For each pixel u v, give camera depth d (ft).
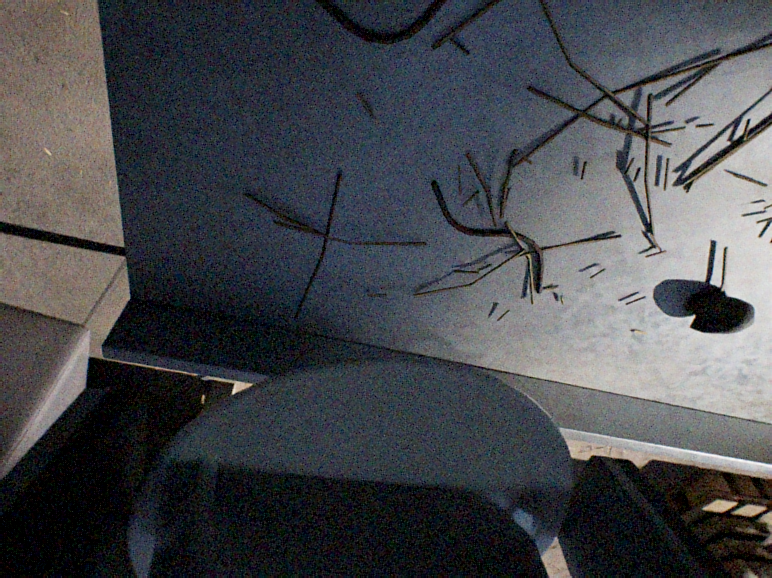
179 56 0.769
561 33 0.737
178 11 0.726
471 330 1.195
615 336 1.201
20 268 4.606
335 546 0.254
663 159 0.875
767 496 6.979
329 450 0.231
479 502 0.266
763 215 0.953
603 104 0.809
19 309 3.548
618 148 0.862
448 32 0.739
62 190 4.010
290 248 1.029
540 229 0.985
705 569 0.219
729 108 0.810
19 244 4.407
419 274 1.073
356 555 0.256
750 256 1.023
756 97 0.797
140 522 0.241
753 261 1.032
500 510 0.275
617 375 1.307
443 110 0.821
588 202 0.939
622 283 1.081
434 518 0.262
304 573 0.232
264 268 1.069
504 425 0.249
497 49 0.754
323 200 0.947
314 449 0.230
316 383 0.216
